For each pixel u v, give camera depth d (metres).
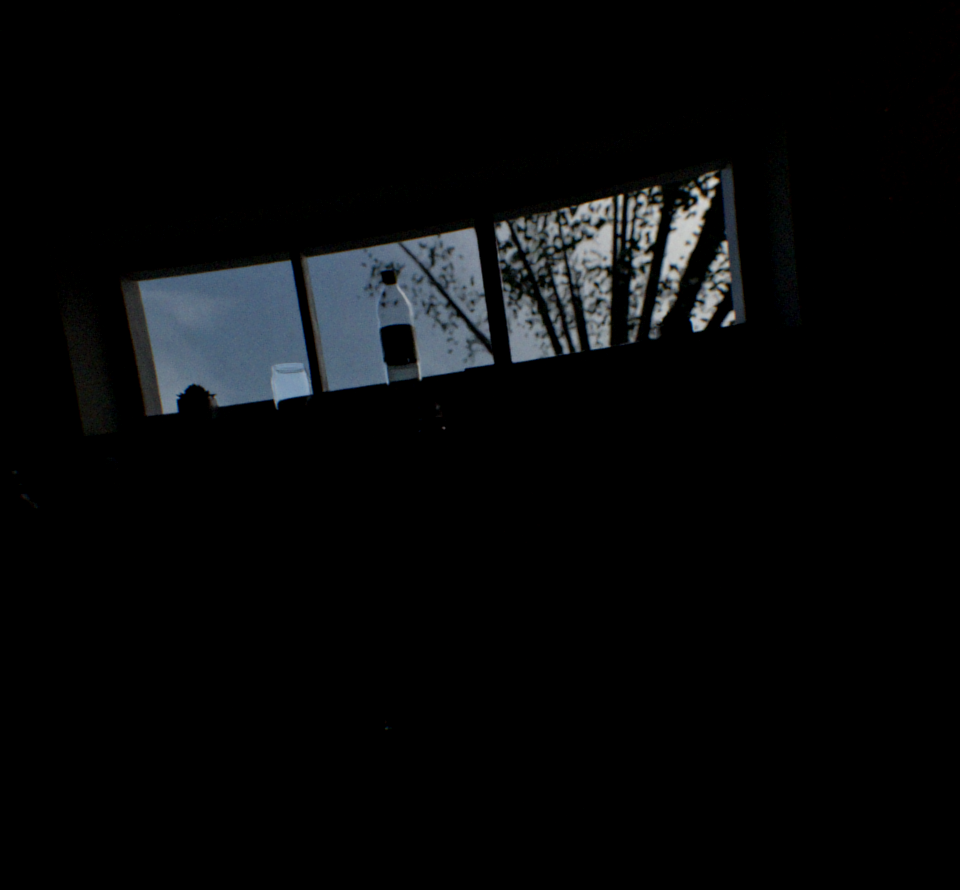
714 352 0.889
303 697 0.993
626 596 0.915
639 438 0.904
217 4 0.837
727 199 1.006
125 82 0.969
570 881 0.938
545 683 0.937
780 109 0.887
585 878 0.935
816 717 0.801
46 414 1.044
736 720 0.898
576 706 0.930
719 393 0.889
